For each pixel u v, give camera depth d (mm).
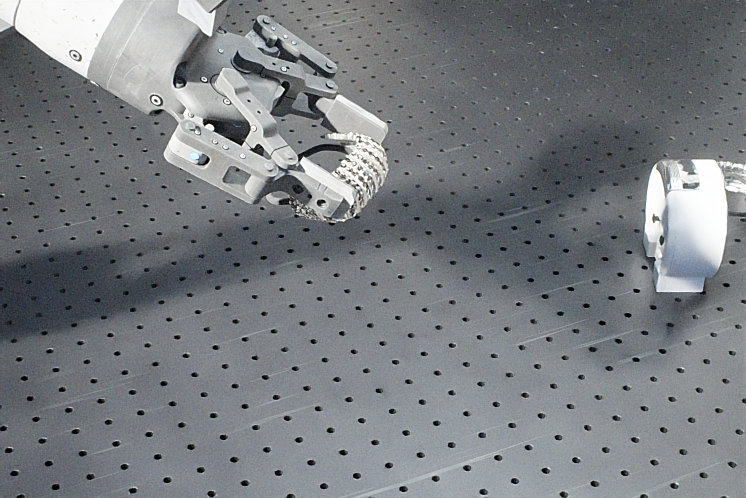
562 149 1207
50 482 845
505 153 1202
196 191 1152
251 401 911
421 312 997
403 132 1239
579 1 1500
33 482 845
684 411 895
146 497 832
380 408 903
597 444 869
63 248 1078
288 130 1245
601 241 1076
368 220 1108
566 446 868
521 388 919
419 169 1179
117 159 1203
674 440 871
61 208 1132
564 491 832
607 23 1447
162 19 657
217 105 667
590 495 829
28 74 1358
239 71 695
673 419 889
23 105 1302
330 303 1008
